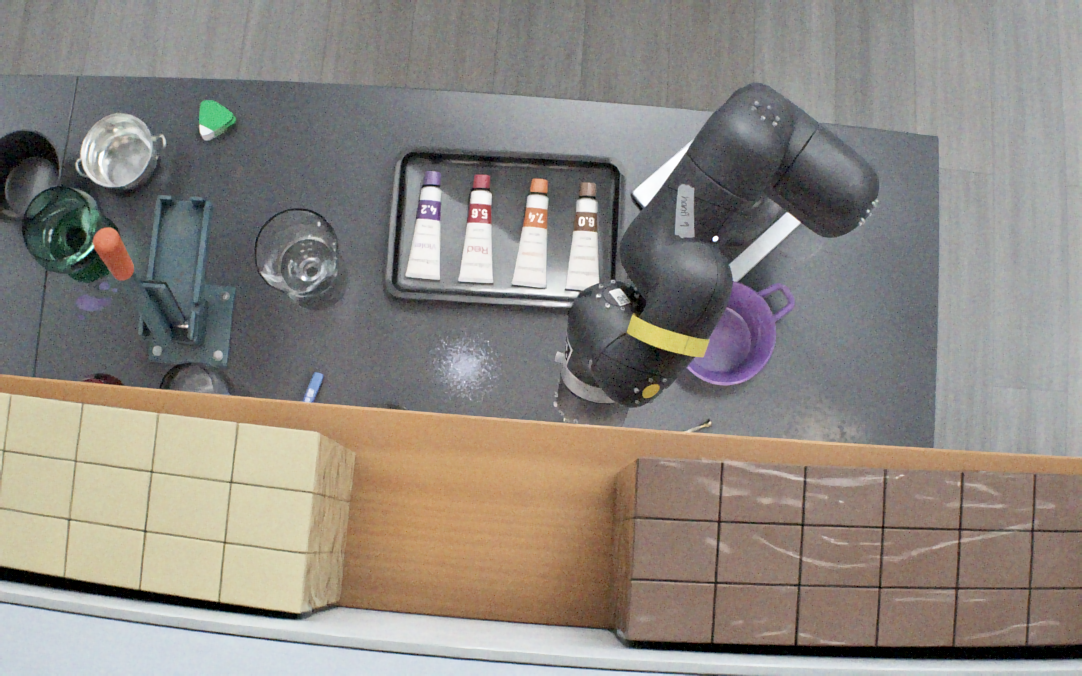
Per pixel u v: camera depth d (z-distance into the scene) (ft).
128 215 5.597
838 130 5.657
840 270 5.567
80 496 2.241
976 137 8.785
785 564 2.228
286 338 5.521
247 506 2.240
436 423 2.775
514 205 5.590
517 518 2.747
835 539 2.234
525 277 5.522
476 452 2.767
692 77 8.833
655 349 3.916
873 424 5.473
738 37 8.877
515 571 2.732
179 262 5.206
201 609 2.228
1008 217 8.704
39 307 5.539
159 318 4.892
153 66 8.846
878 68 8.852
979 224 8.695
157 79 5.687
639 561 2.228
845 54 8.865
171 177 5.621
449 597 2.724
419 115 5.660
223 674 1.527
